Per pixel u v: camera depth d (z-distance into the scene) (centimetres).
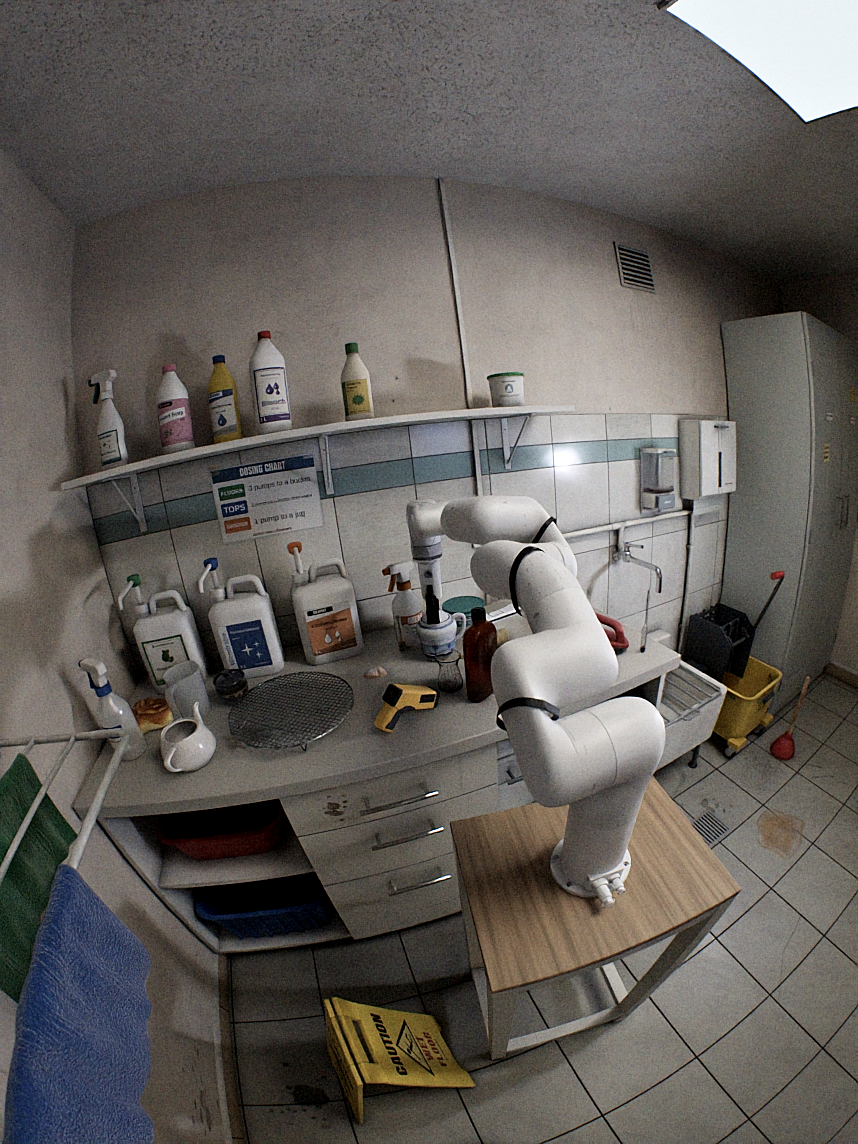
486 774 88.0
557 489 141.8
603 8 25.7
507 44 41.4
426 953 96.6
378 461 121.6
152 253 84.7
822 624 159.0
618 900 43.5
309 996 80.4
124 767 72.5
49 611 71.5
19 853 26.0
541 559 53.9
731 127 52.4
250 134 64.1
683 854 47.5
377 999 80.7
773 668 151.7
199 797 66.3
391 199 100.7
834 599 159.1
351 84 53.4
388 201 100.7
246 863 85.3
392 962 93.8
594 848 43.7
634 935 37.3
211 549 113.1
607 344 134.7
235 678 97.0
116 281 83.5
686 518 165.8
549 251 119.3
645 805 59.1
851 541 153.9
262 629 107.4
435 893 96.8
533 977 35.0
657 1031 54.7
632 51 36.7
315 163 84.6
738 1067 32.1
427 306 114.1
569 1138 29.6
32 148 32.6
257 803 106.5
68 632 78.2
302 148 75.9
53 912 16.8
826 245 95.8
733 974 62.2
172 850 86.4
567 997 74.4
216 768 74.6
